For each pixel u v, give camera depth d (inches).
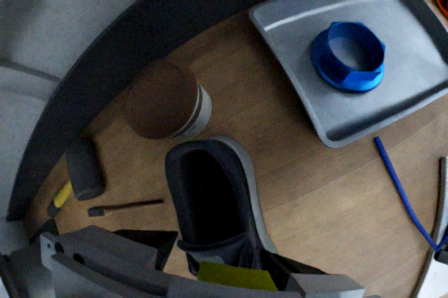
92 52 6.41
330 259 6.88
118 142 10.30
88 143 9.94
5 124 6.24
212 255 4.49
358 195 6.65
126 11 5.58
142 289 2.02
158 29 7.30
